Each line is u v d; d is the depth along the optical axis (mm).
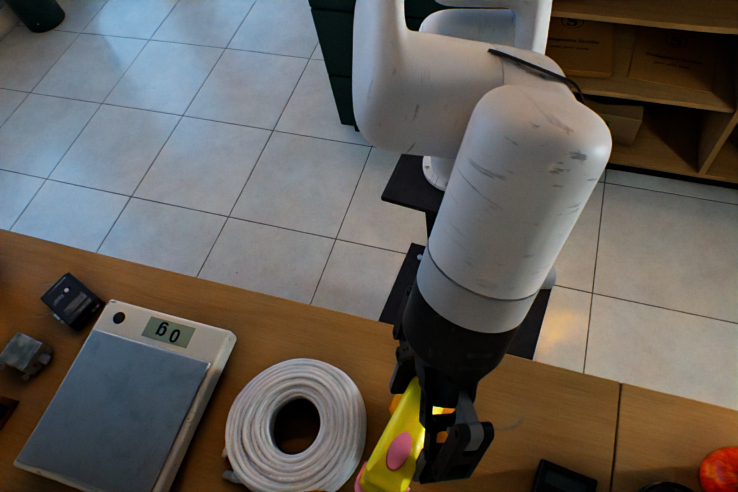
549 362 1580
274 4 2672
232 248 1931
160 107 2374
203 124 2284
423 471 397
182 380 699
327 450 617
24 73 2636
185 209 2053
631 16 1362
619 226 1787
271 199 2028
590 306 1655
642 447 627
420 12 1500
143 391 698
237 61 2475
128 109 2394
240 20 2637
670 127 1840
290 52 2464
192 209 2050
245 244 1933
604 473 617
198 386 693
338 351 735
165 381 701
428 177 946
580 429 646
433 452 375
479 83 308
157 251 1965
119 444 664
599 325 1619
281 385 664
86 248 2012
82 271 859
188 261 1925
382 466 392
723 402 1462
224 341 728
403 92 298
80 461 659
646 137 1830
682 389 1493
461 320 315
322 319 763
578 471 622
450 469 361
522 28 665
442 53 305
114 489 637
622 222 1793
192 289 816
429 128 311
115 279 843
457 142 322
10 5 2677
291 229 1945
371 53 306
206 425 704
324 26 1649
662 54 1628
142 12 2782
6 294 854
